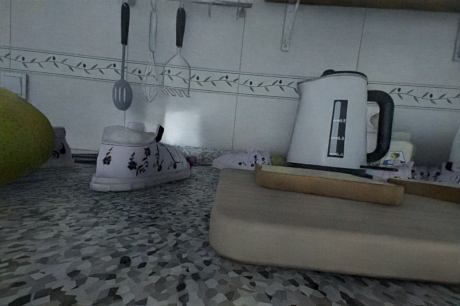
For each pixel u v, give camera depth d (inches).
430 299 2.34
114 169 5.75
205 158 24.98
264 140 25.38
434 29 24.17
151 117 25.54
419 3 22.96
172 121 25.51
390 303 2.19
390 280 2.63
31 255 2.43
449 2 22.53
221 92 25.13
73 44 25.22
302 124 15.10
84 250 2.61
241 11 23.96
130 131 6.03
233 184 5.46
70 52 25.28
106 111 25.62
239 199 3.74
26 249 2.55
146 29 24.90
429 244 2.57
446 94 24.57
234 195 4.05
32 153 4.84
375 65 24.54
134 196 5.41
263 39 24.64
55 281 2.03
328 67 24.67
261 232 2.50
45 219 3.48
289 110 25.08
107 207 4.34
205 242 3.09
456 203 6.16
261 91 25.01
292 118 25.13
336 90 13.67
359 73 13.68
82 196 5.01
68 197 4.84
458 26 24.10
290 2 23.85
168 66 25.09
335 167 13.27
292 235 2.51
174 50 24.96
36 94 25.70
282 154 25.43
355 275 2.64
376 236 2.59
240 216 2.73
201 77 25.08
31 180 6.28
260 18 24.51
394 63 24.49
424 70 24.46
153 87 25.31
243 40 24.70
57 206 4.16
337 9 24.26
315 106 14.37
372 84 24.68
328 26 24.39
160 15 24.76
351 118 13.40
